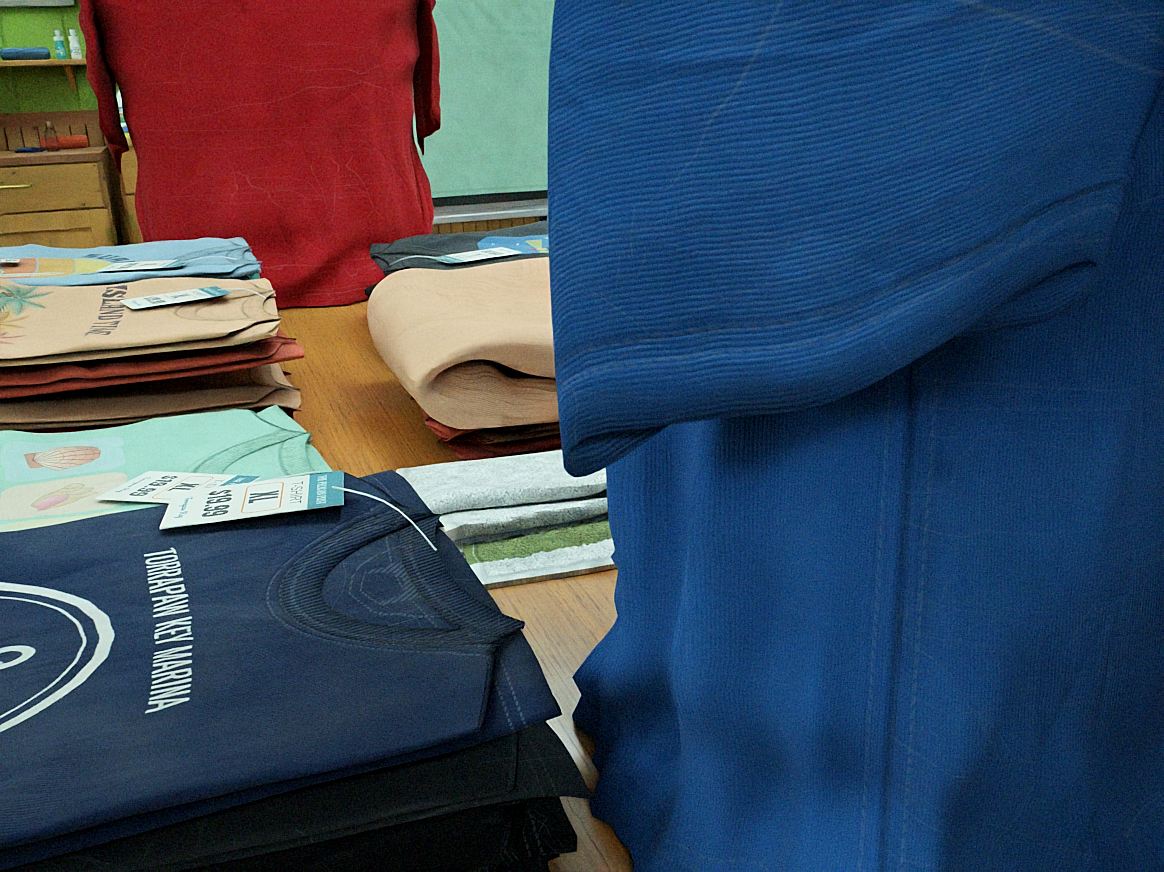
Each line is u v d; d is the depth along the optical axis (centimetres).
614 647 38.5
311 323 124.8
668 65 25.9
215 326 79.9
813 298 25.4
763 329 26.5
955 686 29.8
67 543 47.8
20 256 113.7
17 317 86.0
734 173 25.8
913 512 30.2
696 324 27.5
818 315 25.4
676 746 38.6
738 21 24.6
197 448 70.7
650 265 27.2
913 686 30.7
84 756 32.4
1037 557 29.0
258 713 34.9
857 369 25.4
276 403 81.9
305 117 128.1
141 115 126.9
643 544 36.6
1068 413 28.2
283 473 66.8
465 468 69.1
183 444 71.0
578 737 45.7
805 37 23.6
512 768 37.2
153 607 42.4
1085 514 28.5
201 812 31.2
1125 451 28.4
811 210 24.8
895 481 30.4
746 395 27.4
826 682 32.2
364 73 129.7
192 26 121.8
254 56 124.4
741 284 26.6
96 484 64.9
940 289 24.1
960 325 24.2
